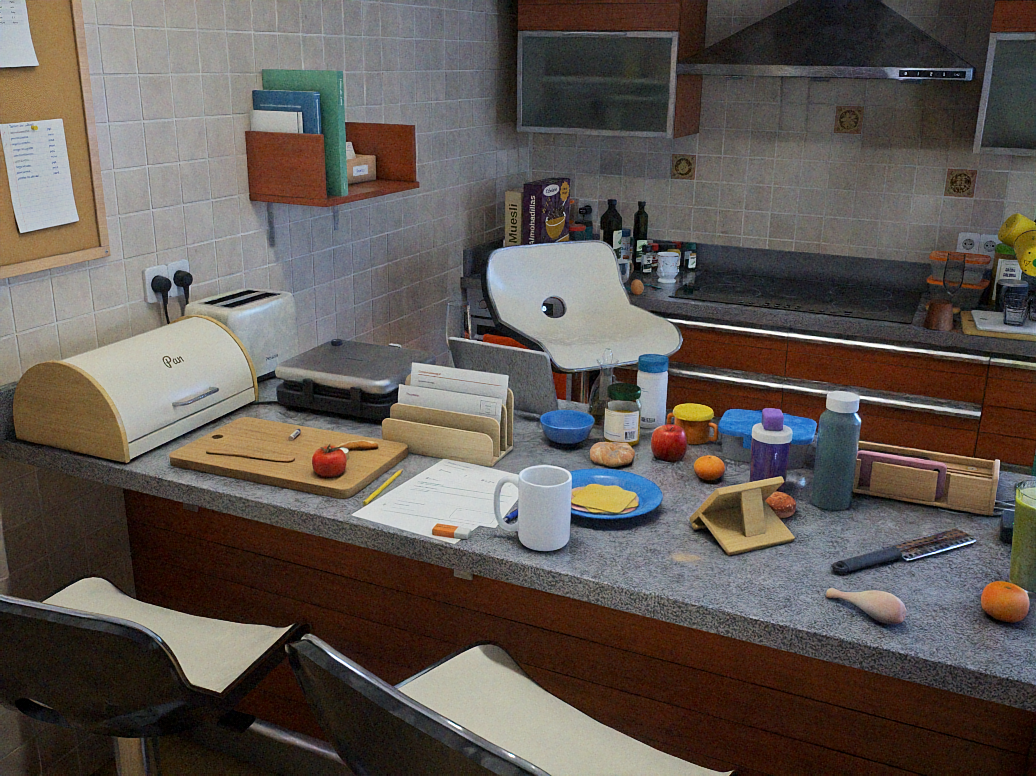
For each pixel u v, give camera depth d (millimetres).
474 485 1832
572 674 1947
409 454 1971
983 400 3121
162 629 1824
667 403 3553
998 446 3121
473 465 1922
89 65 2096
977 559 1588
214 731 2460
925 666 1326
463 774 1086
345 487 1769
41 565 2168
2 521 2061
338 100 2509
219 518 2240
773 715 1784
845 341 3213
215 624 1836
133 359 1988
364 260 3142
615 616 1868
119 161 2205
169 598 2387
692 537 1647
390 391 2116
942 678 1320
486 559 1582
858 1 3288
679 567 1549
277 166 2542
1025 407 3056
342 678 1200
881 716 1697
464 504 1753
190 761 2440
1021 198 3429
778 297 3478
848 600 1436
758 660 1767
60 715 1575
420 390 2002
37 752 2234
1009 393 3065
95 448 1925
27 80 1956
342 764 2299
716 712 1833
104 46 2124
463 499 1773
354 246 3081
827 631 1381
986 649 1344
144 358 2007
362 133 2921
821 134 3644
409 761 1151
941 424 3175
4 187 1944
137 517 2355
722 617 1433
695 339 3447
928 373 3149
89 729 1520
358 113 3000
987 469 1903
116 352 1988
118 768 1739
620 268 3636
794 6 3353
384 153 2908
